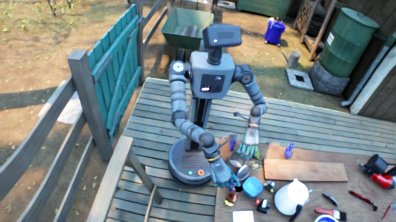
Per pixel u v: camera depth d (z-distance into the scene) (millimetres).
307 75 3415
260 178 1245
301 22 4376
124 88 2203
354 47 2518
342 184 1261
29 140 936
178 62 1168
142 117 2439
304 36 4181
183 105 1096
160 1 3174
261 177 1250
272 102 2892
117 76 1950
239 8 4877
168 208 1781
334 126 2749
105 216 994
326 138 2578
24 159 913
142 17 2150
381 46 2452
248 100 2851
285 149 1413
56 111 1157
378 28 2528
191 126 949
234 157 1284
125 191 1818
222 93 1281
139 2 2006
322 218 1030
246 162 1200
